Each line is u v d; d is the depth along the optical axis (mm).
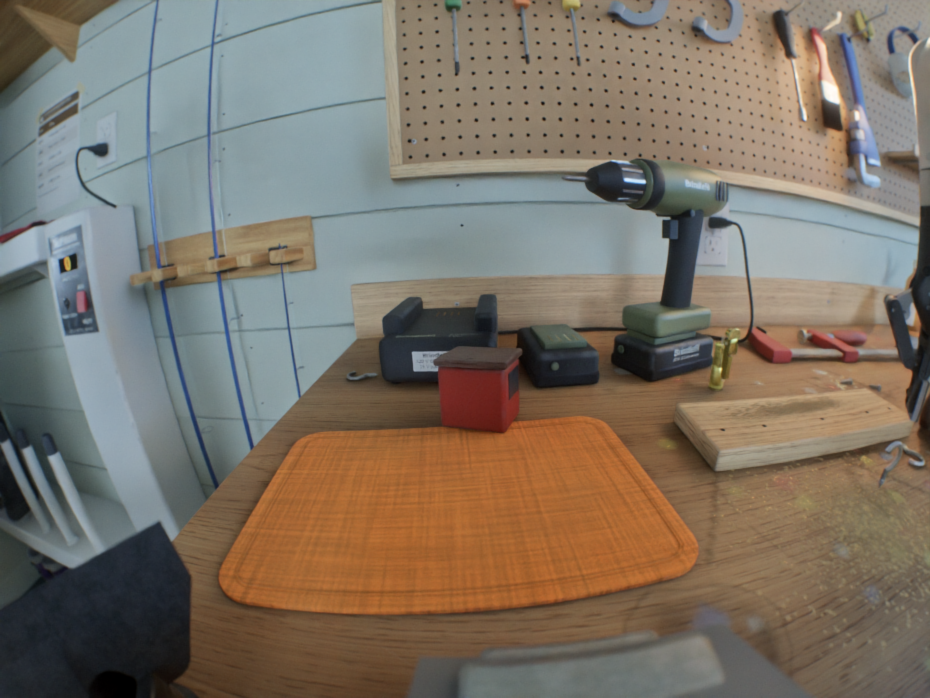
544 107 504
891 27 322
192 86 519
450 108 512
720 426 259
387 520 219
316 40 498
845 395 270
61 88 494
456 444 301
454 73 494
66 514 744
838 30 371
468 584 171
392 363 420
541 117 510
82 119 526
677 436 288
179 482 708
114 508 813
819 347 459
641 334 414
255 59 507
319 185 578
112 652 67
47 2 306
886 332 509
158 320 664
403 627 151
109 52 479
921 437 198
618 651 64
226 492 247
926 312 155
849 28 361
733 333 328
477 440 305
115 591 72
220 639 135
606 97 492
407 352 413
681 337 408
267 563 182
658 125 499
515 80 493
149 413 642
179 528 682
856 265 552
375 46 502
